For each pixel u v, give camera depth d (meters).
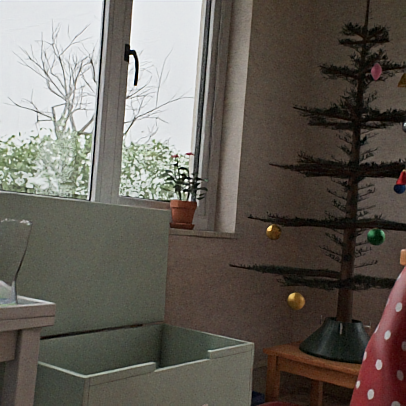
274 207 2.884
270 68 2.797
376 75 2.249
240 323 2.685
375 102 2.894
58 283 1.778
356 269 2.886
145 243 2.078
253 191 2.728
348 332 2.306
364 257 2.866
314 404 2.635
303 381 3.000
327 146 3.030
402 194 2.779
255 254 2.764
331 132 3.022
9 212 1.644
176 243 2.302
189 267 2.373
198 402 1.680
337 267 2.947
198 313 2.433
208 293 2.482
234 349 1.815
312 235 3.043
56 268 1.772
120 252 1.981
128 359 1.995
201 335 2.023
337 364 2.175
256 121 2.722
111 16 2.143
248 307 2.733
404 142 2.792
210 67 2.639
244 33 2.668
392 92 2.847
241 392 1.854
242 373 1.855
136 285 2.044
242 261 2.678
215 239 2.506
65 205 1.796
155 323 2.224
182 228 2.348
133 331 2.008
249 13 2.660
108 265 1.938
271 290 2.892
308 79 3.097
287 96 2.935
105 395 1.393
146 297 2.085
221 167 2.690
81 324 1.851
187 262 2.361
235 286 2.641
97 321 1.903
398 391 0.948
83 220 1.852
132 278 2.028
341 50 3.026
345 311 2.366
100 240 1.909
